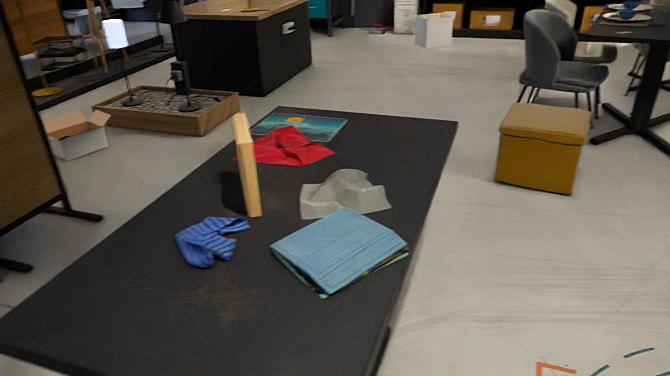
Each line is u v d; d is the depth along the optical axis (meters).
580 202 2.655
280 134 1.662
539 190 2.786
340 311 0.911
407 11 6.403
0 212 2.344
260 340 0.855
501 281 2.116
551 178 2.703
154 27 7.742
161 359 0.827
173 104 3.988
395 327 1.904
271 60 4.492
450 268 2.207
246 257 1.069
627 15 3.087
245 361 0.816
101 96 4.672
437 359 1.759
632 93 4.154
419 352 1.791
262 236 1.137
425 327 1.898
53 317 0.927
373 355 0.830
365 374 0.788
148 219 1.223
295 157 1.502
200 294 0.968
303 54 5.151
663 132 3.422
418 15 5.955
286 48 4.751
